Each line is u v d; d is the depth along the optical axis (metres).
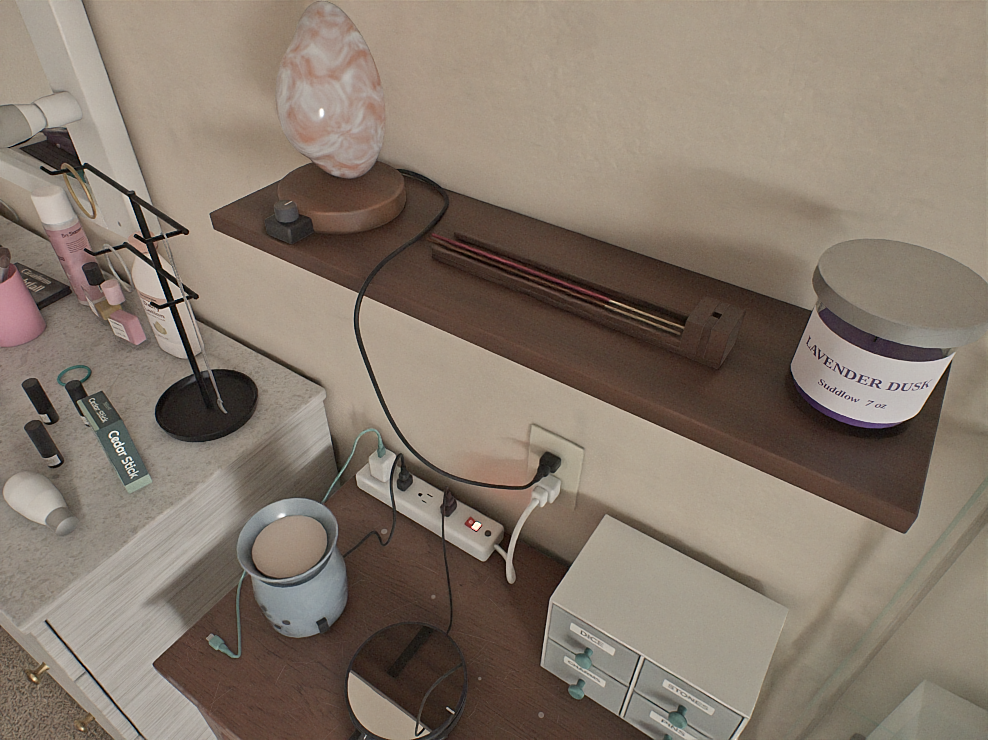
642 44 0.480
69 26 0.810
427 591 0.855
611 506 0.789
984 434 0.495
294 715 0.738
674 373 0.456
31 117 0.835
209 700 0.748
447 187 0.660
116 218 0.995
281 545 0.759
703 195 0.516
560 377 0.469
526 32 0.525
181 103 0.831
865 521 0.598
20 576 0.748
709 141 0.491
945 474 0.530
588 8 0.488
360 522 0.933
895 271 0.387
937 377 0.385
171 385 0.967
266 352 1.068
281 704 0.746
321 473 1.090
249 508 0.969
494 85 0.567
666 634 0.661
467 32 0.554
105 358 1.033
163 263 0.946
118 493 0.838
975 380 0.478
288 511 0.791
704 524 0.717
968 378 0.480
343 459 1.123
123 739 0.971
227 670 0.774
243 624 0.816
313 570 0.720
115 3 0.796
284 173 0.792
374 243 0.577
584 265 0.558
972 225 0.427
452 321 0.501
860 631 0.674
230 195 0.882
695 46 0.461
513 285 0.525
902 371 0.374
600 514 0.810
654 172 0.529
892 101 0.415
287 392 0.984
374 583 0.862
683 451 0.676
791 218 0.488
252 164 0.818
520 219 0.615
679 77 0.478
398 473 0.961
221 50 0.736
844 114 0.433
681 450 0.676
